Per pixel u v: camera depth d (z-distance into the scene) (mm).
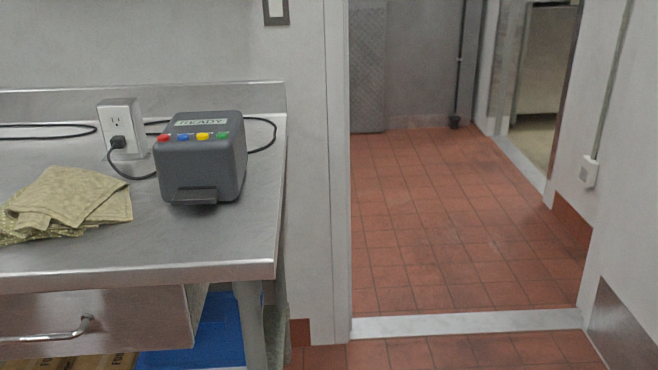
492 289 2164
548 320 1985
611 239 1708
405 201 2866
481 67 3726
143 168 1176
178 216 974
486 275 2249
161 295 909
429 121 3861
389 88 3739
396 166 3282
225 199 993
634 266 1585
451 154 3422
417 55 3640
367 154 3468
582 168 2325
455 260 2355
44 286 841
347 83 1527
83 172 1017
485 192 2931
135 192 1069
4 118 1447
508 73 3487
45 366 1326
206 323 1333
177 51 1409
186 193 965
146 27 1379
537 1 3385
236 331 1332
